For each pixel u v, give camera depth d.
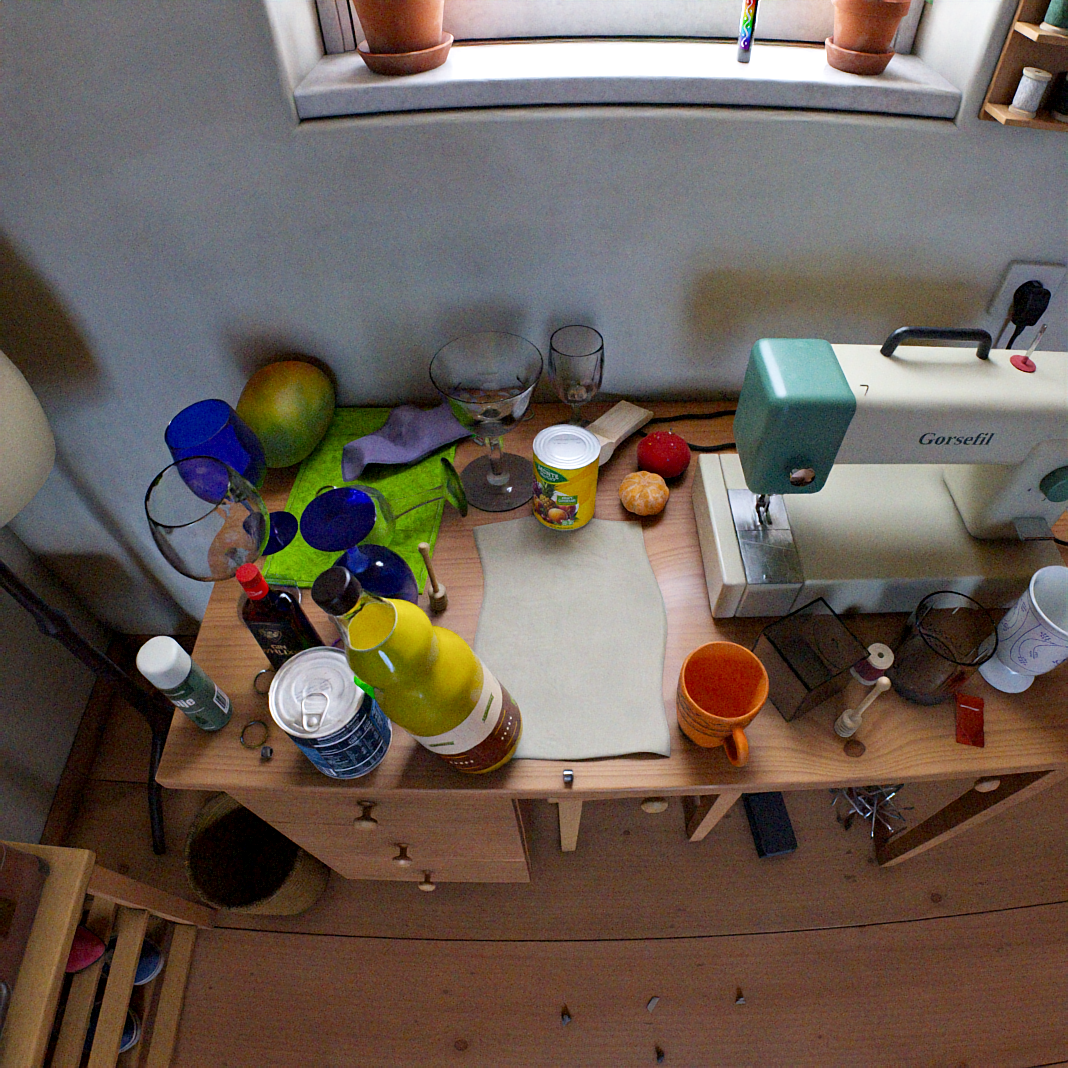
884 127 0.654
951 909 1.180
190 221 0.738
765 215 0.742
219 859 1.158
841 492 0.755
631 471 0.882
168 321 0.848
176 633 1.517
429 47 0.648
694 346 0.892
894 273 0.794
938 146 0.666
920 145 0.666
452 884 1.253
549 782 0.639
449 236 0.767
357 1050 1.074
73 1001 0.906
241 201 0.722
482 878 1.138
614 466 0.888
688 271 0.803
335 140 0.673
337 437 0.930
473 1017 1.108
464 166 0.700
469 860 1.014
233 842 1.202
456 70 0.656
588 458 0.755
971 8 0.589
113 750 1.419
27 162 0.665
